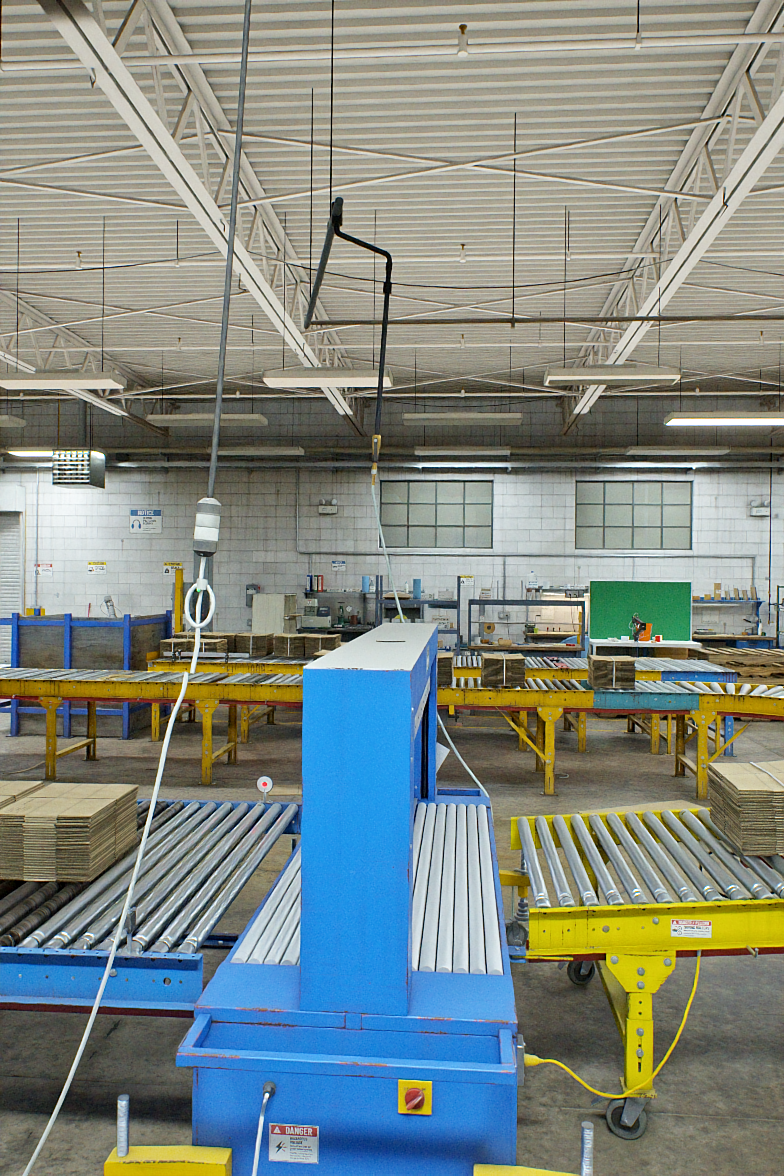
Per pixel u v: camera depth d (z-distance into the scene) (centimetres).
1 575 1601.2
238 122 186.2
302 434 1560.4
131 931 240.1
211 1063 194.9
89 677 771.8
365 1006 210.3
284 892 292.1
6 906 278.5
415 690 229.6
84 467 1457.3
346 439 1554.2
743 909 273.0
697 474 1506.1
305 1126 211.4
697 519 1506.2
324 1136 211.1
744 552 1500.0
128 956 240.0
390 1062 192.7
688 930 274.2
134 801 339.9
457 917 269.3
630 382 738.9
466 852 337.0
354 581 1553.2
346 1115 210.7
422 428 1543.5
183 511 1577.7
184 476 1577.5
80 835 297.5
